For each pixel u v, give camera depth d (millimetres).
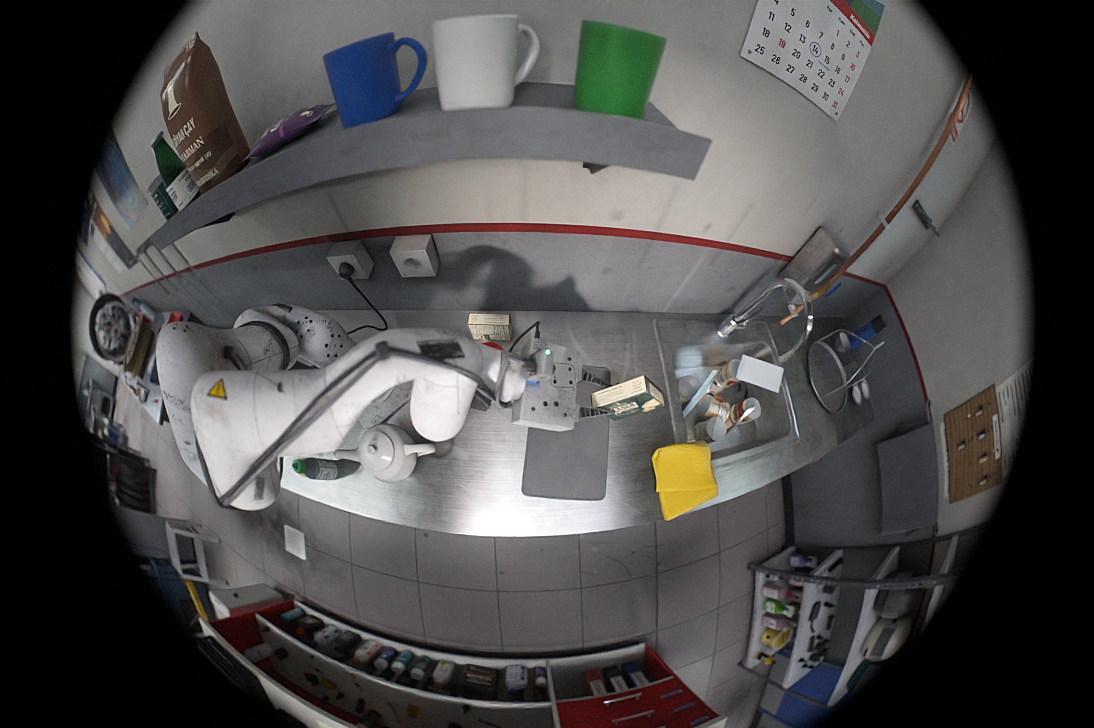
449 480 551
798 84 218
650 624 862
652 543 1158
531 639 808
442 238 546
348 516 1043
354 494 487
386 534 1043
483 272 653
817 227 491
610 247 596
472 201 472
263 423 132
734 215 499
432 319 762
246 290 589
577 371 460
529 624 867
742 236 552
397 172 394
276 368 278
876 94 140
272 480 143
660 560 1099
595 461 607
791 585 781
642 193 468
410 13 172
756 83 248
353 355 212
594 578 1047
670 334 805
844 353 844
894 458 474
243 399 123
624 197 478
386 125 164
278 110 213
